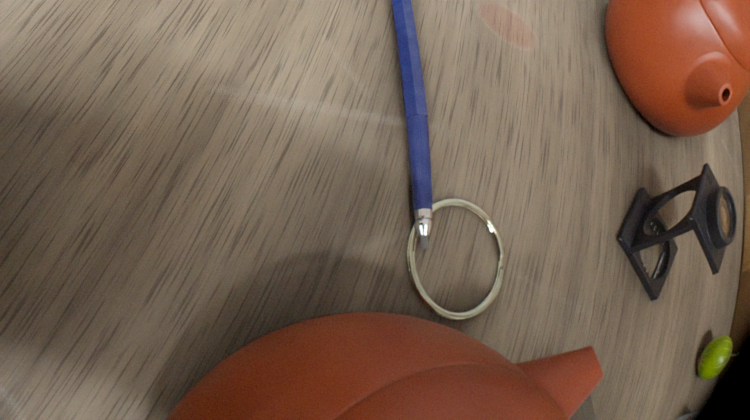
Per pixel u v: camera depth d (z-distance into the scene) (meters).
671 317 0.103
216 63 0.154
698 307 0.103
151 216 0.126
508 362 0.063
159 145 0.138
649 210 0.125
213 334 0.110
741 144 0.150
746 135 0.147
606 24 0.173
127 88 0.147
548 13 0.183
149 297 0.114
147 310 0.113
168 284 0.117
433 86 0.157
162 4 0.165
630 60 0.151
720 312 0.097
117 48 0.154
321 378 0.065
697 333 0.095
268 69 0.155
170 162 0.135
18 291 0.112
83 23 0.158
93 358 0.105
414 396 0.054
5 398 0.096
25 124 0.137
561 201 0.134
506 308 0.114
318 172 0.137
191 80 0.150
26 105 0.141
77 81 0.147
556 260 0.122
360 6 0.173
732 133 0.154
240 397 0.070
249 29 0.163
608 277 0.117
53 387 0.099
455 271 0.121
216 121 0.144
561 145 0.147
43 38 0.154
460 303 0.116
